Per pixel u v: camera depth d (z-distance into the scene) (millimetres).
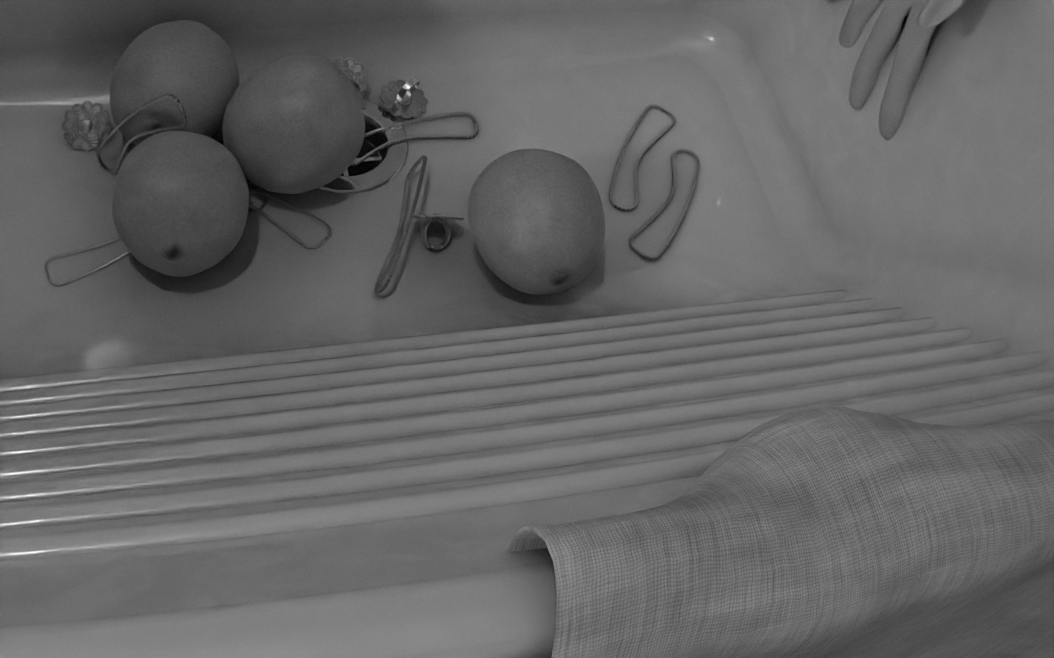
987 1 523
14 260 604
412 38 713
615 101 728
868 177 634
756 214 697
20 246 609
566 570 290
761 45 729
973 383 438
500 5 716
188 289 612
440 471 384
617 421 427
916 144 590
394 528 345
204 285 615
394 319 611
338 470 399
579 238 599
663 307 629
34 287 597
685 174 705
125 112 614
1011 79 514
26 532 347
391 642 288
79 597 299
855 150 643
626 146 710
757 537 309
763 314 586
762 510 316
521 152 612
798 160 699
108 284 606
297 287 623
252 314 610
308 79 610
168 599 298
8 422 453
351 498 371
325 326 603
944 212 573
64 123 640
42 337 583
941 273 577
